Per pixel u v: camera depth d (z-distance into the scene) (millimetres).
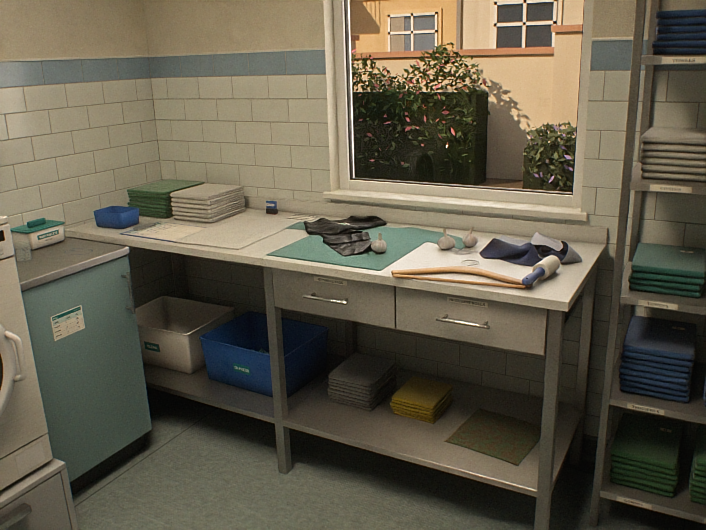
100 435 2515
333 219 2841
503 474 2160
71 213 2897
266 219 2857
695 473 2095
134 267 3258
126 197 3161
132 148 3157
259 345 3100
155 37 3120
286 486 2530
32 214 2728
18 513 2019
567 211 2403
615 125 2249
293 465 2661
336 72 2793
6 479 2041
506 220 2514
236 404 2656
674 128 2072
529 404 2587
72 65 2809
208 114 3090
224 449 2784
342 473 2600
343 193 2837
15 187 2646
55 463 2192
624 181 1906
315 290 2275
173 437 2883
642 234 2303
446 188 2696
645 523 2260
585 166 2334
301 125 2860
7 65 2551
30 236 2487
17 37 2573
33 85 2662
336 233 2574
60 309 2292
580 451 2576
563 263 2161
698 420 1988
